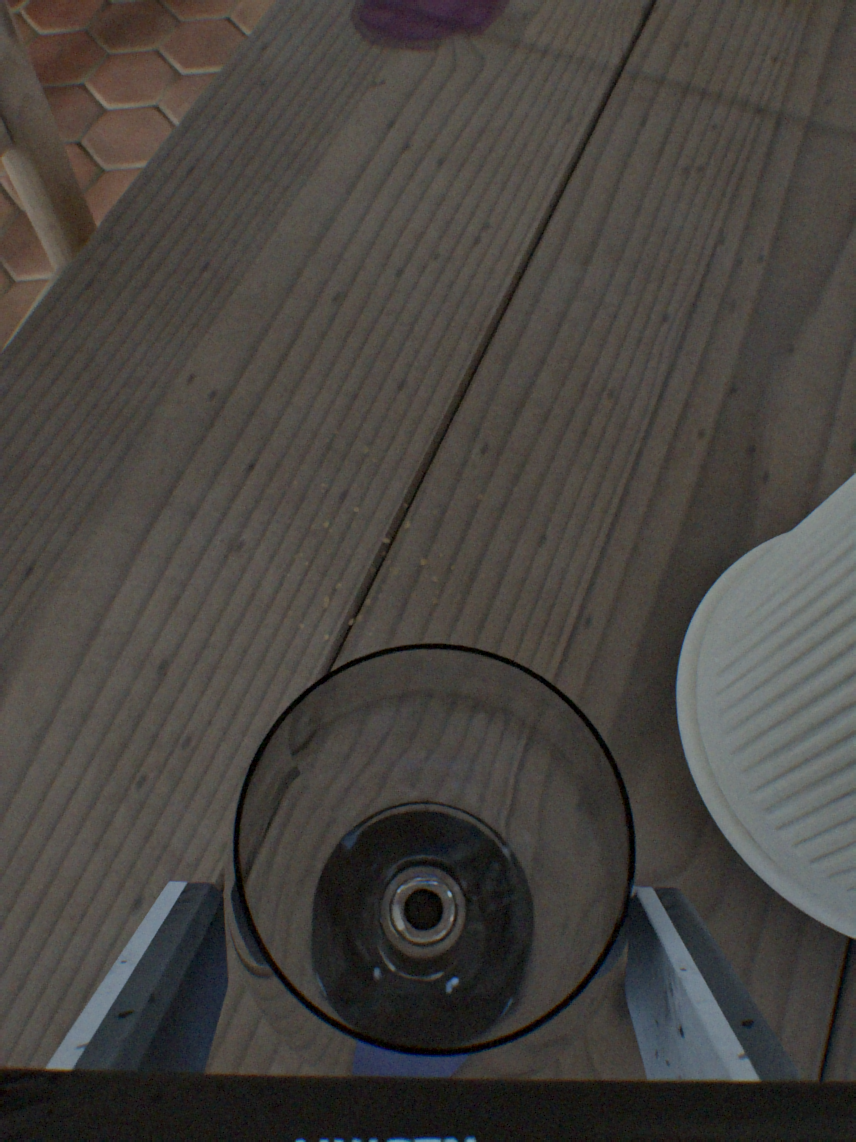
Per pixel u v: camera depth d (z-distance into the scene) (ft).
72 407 1.420
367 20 1.823
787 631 0.898
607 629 1.258
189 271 1.539
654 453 1.381
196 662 1.239
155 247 1.563
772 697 0.928
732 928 1.091
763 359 1.458
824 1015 1.050
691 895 1.108
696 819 1.147
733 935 1.088
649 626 1.260
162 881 1.117
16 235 4.921
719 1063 0.326
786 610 0.907
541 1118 0.249
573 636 1.253
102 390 1.433
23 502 1.346
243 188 1.624
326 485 1.354
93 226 1.820
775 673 0.922
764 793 0.990
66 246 1.799
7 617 1.267
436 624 1.261
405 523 1.334
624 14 1.839
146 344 1.473
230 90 1.737
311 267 1.543
